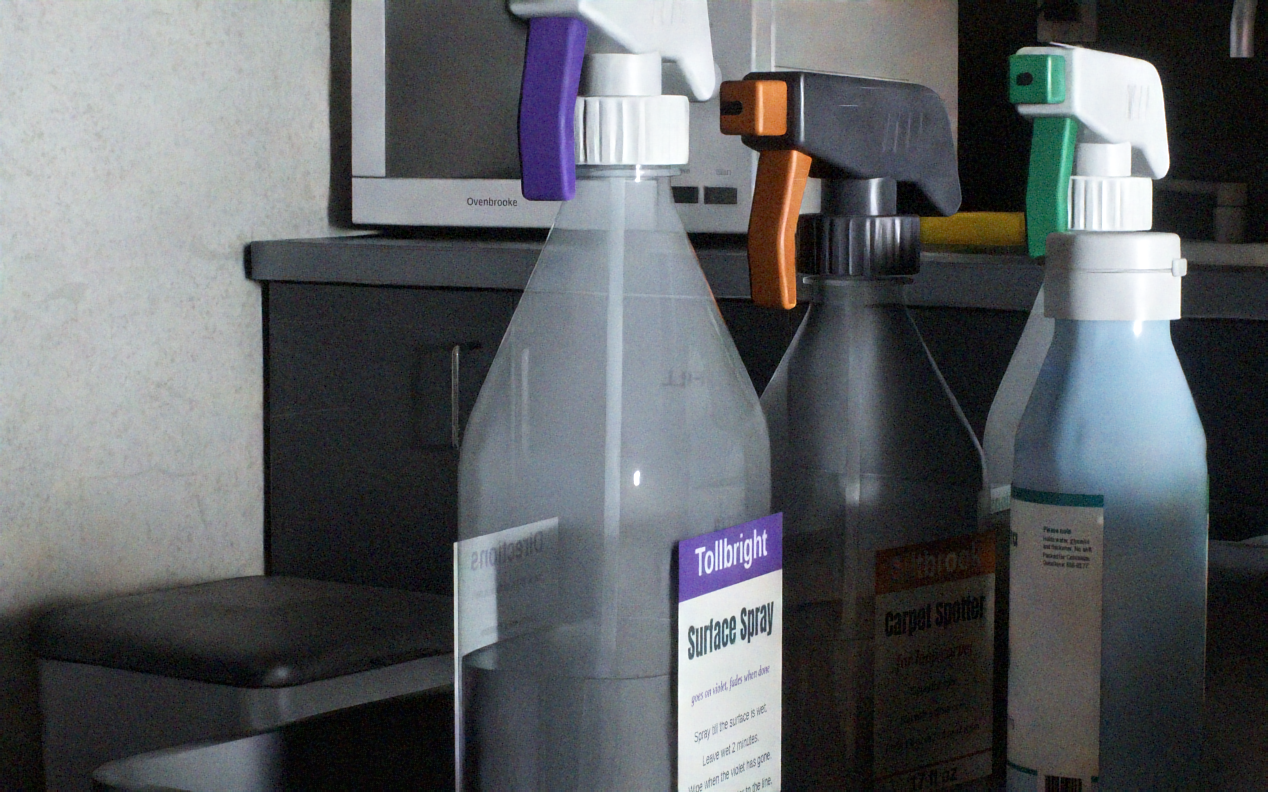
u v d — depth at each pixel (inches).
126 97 119.26
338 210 129.69
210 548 124.39
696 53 33.89
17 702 116.13
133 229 119.96
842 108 36.98
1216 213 123.41
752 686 33.75
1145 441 34.73
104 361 119.05
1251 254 120.53
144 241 120.49
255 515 126.47
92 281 118.31
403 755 37.42
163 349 121.65
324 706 107.84
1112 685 34.90
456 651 33.28
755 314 112.30
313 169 128.28
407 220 125.65
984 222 120.94
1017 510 35.54
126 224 119.64
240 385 125.37
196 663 107.20
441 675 113.00
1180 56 127.80
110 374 119.35
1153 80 42.69
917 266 37.98
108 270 118.97
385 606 112.80
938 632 37.78
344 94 129.61
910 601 37.32
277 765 35.57
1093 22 129.70
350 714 36.58
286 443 125.49
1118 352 34.99
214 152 123.43
